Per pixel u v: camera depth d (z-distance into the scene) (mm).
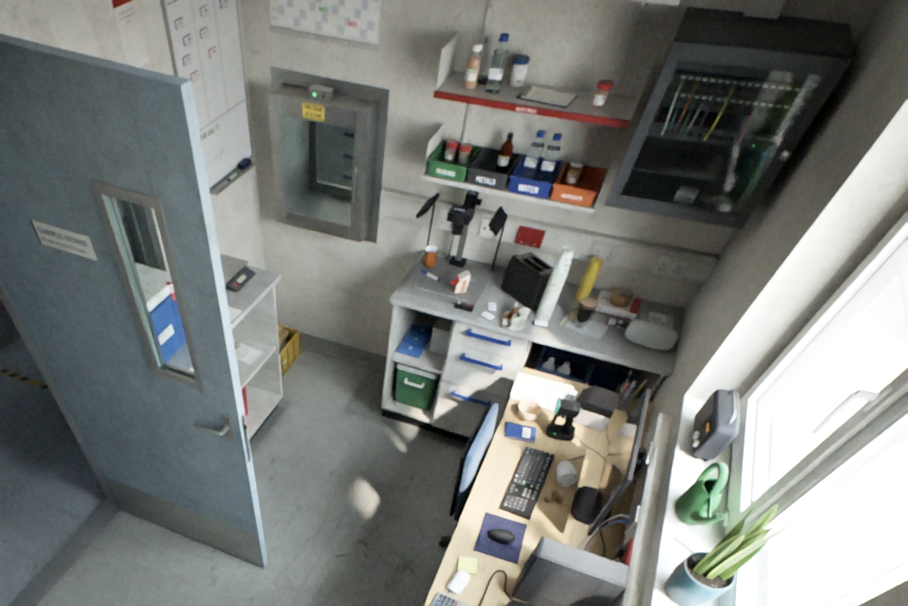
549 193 2554
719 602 1679
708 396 2195
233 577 2982
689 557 1629
